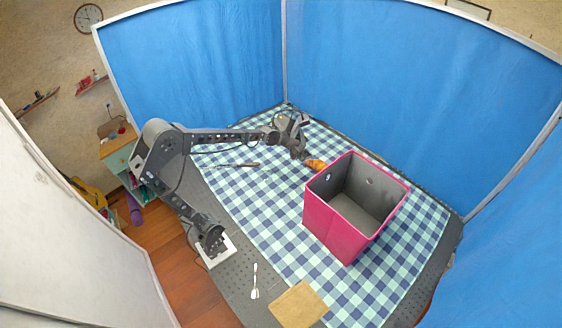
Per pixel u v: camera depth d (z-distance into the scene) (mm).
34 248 353
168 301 1198
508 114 488
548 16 456
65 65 917
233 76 1174
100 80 1144
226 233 834
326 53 1057
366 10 738
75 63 975
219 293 1279
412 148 949
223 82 1145
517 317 181
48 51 755
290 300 646
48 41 717
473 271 456
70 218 666
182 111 1078
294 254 773
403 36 684
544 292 160
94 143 1438
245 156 1157
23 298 223
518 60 372
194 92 1057
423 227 825
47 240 438
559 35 455
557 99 308
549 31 494
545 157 352
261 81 1338
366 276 698
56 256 449
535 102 381
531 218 315
